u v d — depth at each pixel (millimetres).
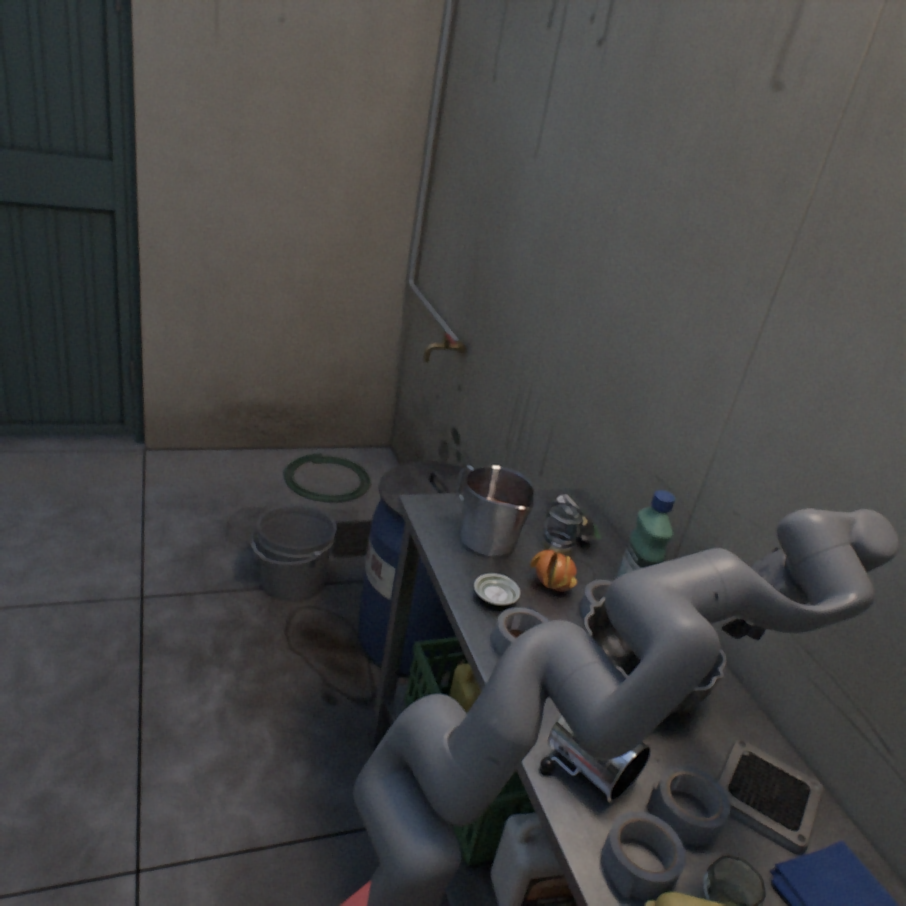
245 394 3486
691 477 1677
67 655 2398
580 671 890
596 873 1125
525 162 2404
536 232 2342
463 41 2868
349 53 2915
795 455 1401
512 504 1818
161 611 2627
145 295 3134
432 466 2539
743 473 1527
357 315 3459
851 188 1278
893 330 1209
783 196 1417
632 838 1182
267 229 3150
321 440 3727
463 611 1574
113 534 2932
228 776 2129
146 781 2075
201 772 2126
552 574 1704
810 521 978
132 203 3003
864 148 1253
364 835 2045
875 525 1003
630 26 1862
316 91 2947
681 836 1189
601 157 1993
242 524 3118
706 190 1615
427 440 3336
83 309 3182
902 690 1206
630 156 1871
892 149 1205
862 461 1267
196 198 3009
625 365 1907
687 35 1663
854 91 1269
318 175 3104
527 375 2417
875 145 1234
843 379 1299
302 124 2990
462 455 2951
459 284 2949
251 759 2187
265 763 2184
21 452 3296
